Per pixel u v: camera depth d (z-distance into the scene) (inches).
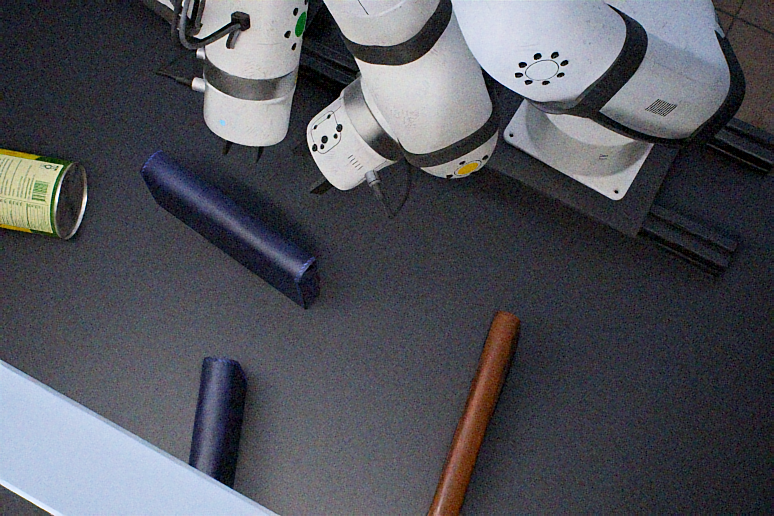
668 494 38.62
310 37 44.87
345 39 30.81
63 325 40.82
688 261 41.25
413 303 41.03
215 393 36.31
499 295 41.12
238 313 40.94
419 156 32.92
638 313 40.85
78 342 40.59
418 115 30.88
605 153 38.93
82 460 14.83
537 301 41.03
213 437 35.84
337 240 41.89
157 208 42.37
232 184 42.69
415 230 42.01
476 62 31.38
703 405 39.68
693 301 41.00
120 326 40.79
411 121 31.17
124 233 42.03
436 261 41.58
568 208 42.28
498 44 24.90
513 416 39.58
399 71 30.41
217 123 36.39
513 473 38.90
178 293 41.21
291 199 42.47
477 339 40.55
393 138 35.70
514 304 40.99
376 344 40.51
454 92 30.62
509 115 42.04
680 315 40.82
